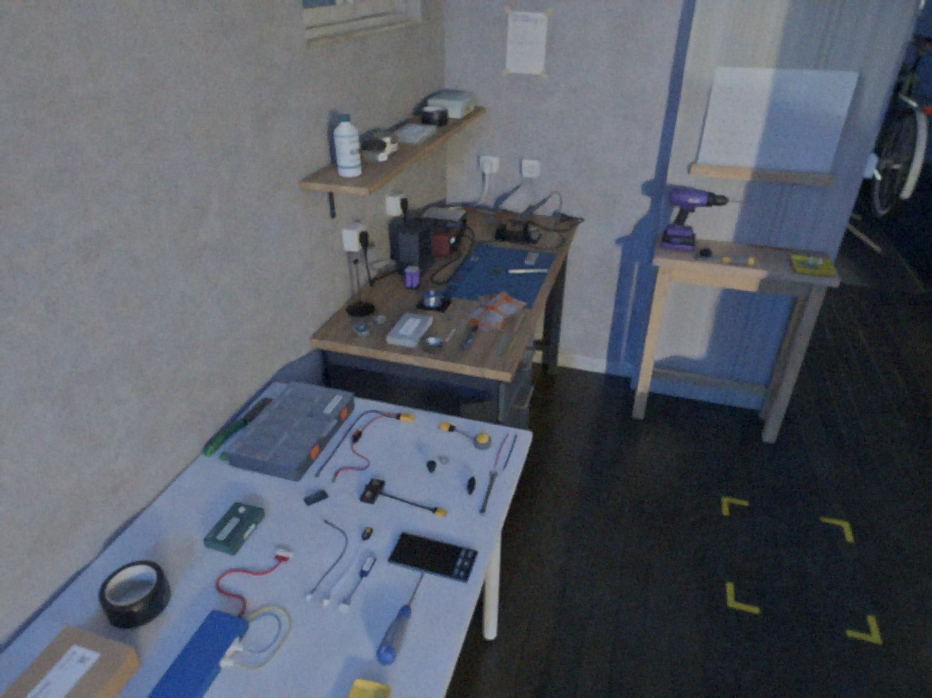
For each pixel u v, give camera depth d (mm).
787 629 1841
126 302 1133
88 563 1144
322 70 1640
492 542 1186
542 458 2477
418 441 1436
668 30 2210
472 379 1714
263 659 987
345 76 1760
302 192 1640
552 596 1937
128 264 1124
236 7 1289
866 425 2653
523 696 1673
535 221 2602
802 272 2173
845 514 2225
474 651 1782
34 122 916
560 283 2721
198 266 1302
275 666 977
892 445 2543
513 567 2030
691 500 2283
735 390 2659
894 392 2857
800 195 2259
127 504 1214
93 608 1065
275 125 1481
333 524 1224
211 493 1295
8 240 906
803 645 1798
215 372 1411
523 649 1788
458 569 1121
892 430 2625
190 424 1356
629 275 2713
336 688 947
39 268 960
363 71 1856
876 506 2258
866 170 2257
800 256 2256
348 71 1771
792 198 2272
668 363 2760
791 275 2166
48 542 1054
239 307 1458
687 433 2608
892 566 2034
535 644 1801
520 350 1737
